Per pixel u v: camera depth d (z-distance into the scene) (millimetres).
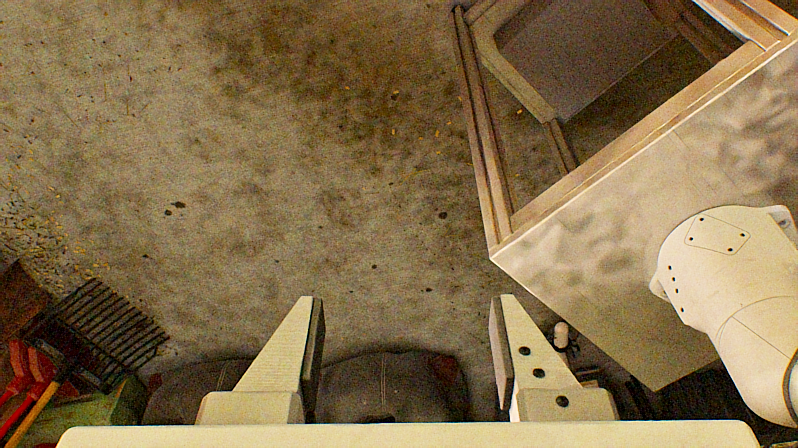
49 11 1544
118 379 2320
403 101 1702
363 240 1996
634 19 1320
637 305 840
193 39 1591
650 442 97
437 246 2015
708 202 737
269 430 99
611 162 724
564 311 845
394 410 2059
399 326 2238
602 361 2367
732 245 703
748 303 646
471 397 2491
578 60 1374
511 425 100
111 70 1639
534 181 1866
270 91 1680
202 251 2017
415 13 1557
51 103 1694
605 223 755
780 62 632
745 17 696
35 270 2055
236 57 1621
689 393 2335
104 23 1564
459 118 1736
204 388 2110
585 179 741
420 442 97
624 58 1372
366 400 2079
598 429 99
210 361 2342
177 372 2294
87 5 1536
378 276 2091
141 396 2373
